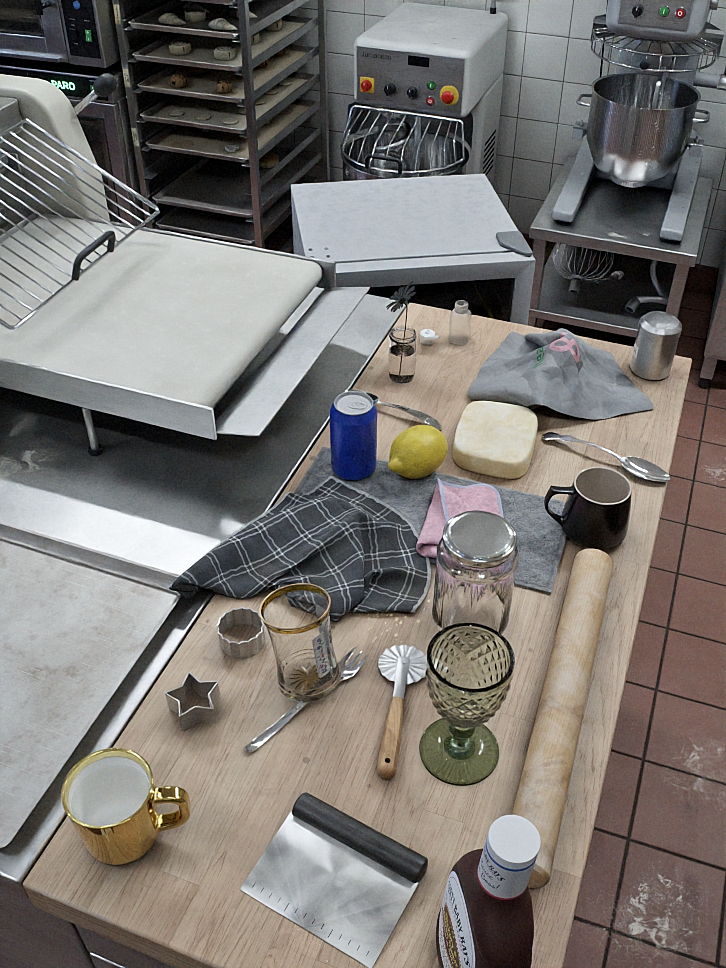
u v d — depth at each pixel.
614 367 1.598
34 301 1.506
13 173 1.697
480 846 0.956
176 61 3.003
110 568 1.244
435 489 1.346
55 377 1.355
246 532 1.256
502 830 0.715
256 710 1.081
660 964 1.724
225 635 1.164
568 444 1.449
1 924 1.149
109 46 2.997
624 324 3.110
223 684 1.108
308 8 3.453
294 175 3.536
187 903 0.910
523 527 1.305
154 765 1.026
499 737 1.055
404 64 2.932
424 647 1.151
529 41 3.250
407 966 0.866
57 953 1.138
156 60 3.027
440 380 1.576
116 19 2.968
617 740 2.095
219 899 0.913
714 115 3.181
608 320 3.128
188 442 1.450
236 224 3.470
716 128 3.205
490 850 0.707
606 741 1.050
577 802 0.993
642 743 2.088
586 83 3.269
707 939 1.758
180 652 1.144
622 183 2.968
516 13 3.207
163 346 1.406
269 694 1.098
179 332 1.436
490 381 1.543
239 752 1.039
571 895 0.917
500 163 3.563
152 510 1.334
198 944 0.880
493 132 3.372
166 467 1.405
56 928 1.073
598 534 1.247
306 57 3.343
